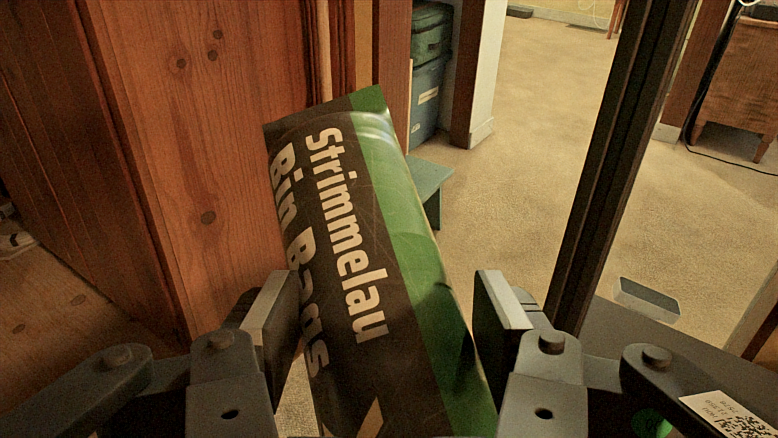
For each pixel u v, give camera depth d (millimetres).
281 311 120
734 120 2284
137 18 788
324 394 128
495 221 1912
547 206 2001
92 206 1092
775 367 847
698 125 2390
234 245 1153
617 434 94
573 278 251
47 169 1167
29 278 1612
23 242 1703
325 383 129
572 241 236
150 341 1411
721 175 2227
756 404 380
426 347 126
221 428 68
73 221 1238
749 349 860
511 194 2069
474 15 2042
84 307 1513
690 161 2328
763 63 2121
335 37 1072
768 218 1958
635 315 455
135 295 1211
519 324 109
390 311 130
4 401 1245
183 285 1070
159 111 877
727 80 2228
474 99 2247
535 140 2476
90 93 823
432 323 131
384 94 1114
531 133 2539
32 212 1456
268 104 1082
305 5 1086
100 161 938
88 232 1203
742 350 879
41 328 1442
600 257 231
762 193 2109
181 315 1114
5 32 927
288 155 163
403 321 129
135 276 1140
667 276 1671
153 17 808
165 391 93
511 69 3321
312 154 158
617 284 1390
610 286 1627
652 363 92
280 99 1106
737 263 1731
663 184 2155
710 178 2204
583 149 2407
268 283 131
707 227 1902
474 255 1745
